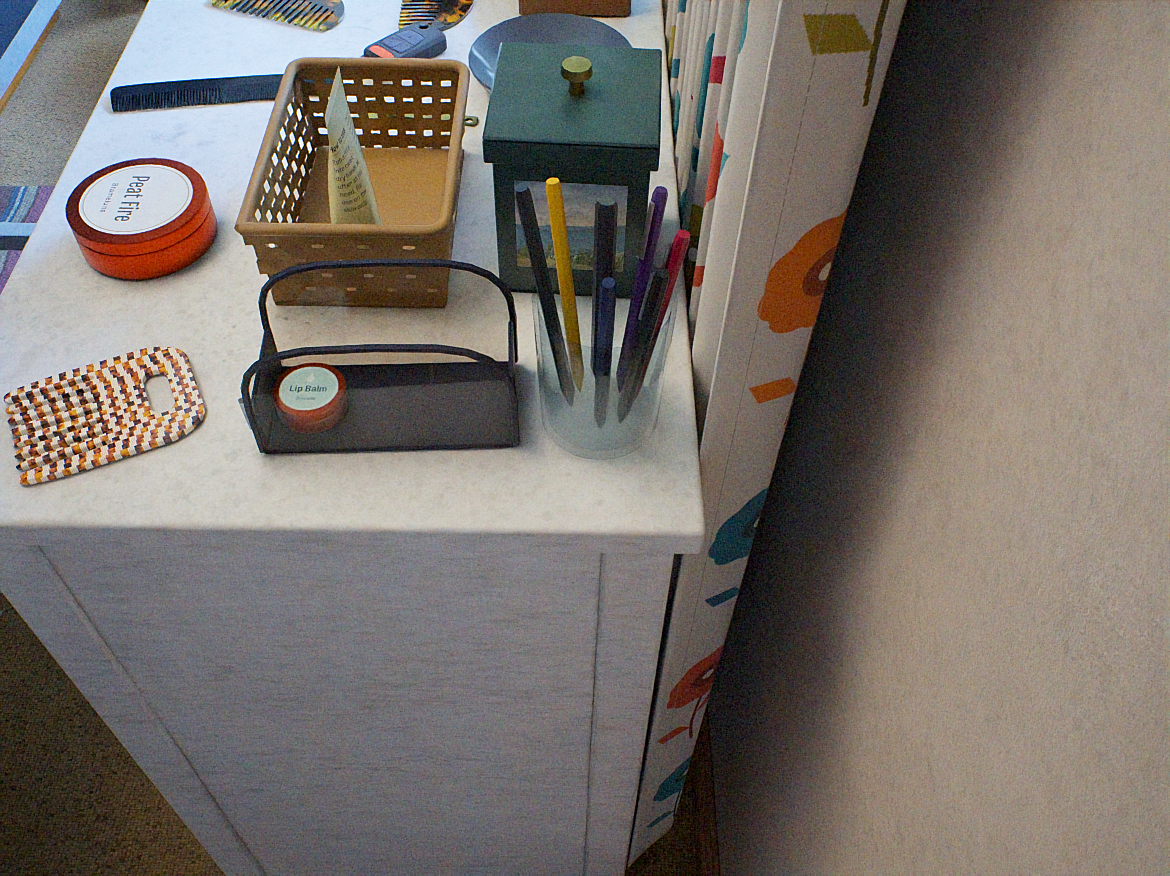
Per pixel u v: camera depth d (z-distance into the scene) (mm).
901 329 624
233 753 911
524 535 608
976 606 503
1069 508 410
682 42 799
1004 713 469
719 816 1339
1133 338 365
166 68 889
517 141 625
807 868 847
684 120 777
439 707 839
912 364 603
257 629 742
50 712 1535
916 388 595
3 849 1413
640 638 744
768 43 510
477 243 758
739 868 1179
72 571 683
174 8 949
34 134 2398
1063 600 414
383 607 717
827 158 513
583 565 676
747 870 1127
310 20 932
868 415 691
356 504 613
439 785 966
